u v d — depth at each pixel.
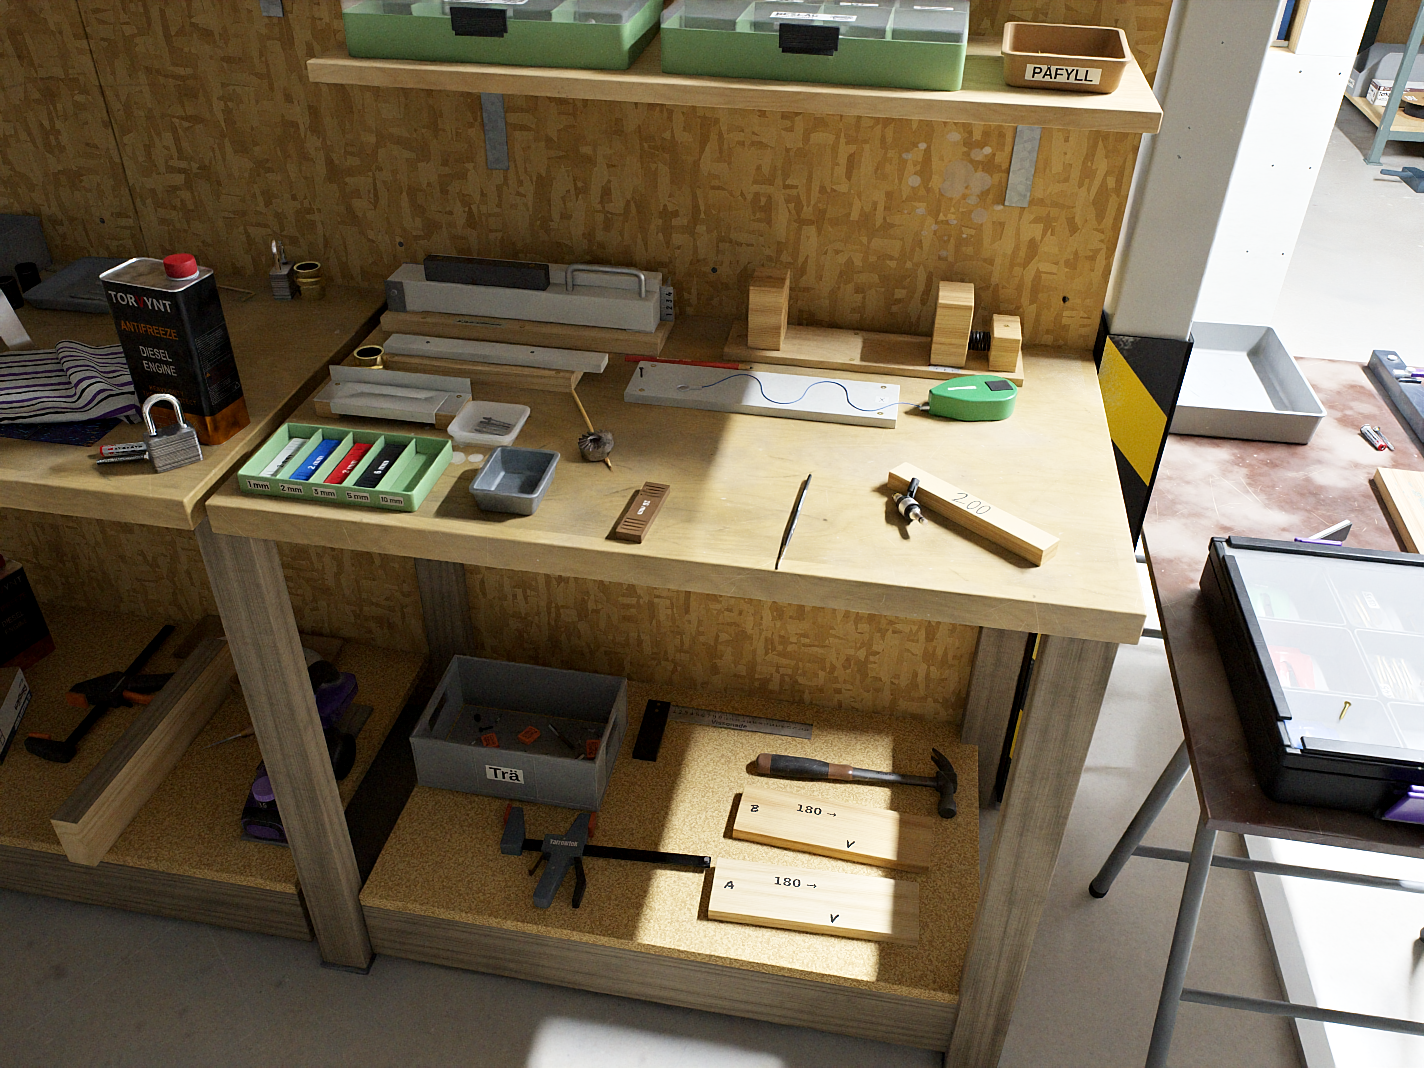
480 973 1.762
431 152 1.570
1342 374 2.082
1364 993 1.752
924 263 1.534
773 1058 1.656
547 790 1.799
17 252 1.690
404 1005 1.717
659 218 1.565
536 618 2.026
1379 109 5.236
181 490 1.252
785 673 1.994
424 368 1.463
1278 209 3.139
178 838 1.767
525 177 1.566
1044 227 1.479
